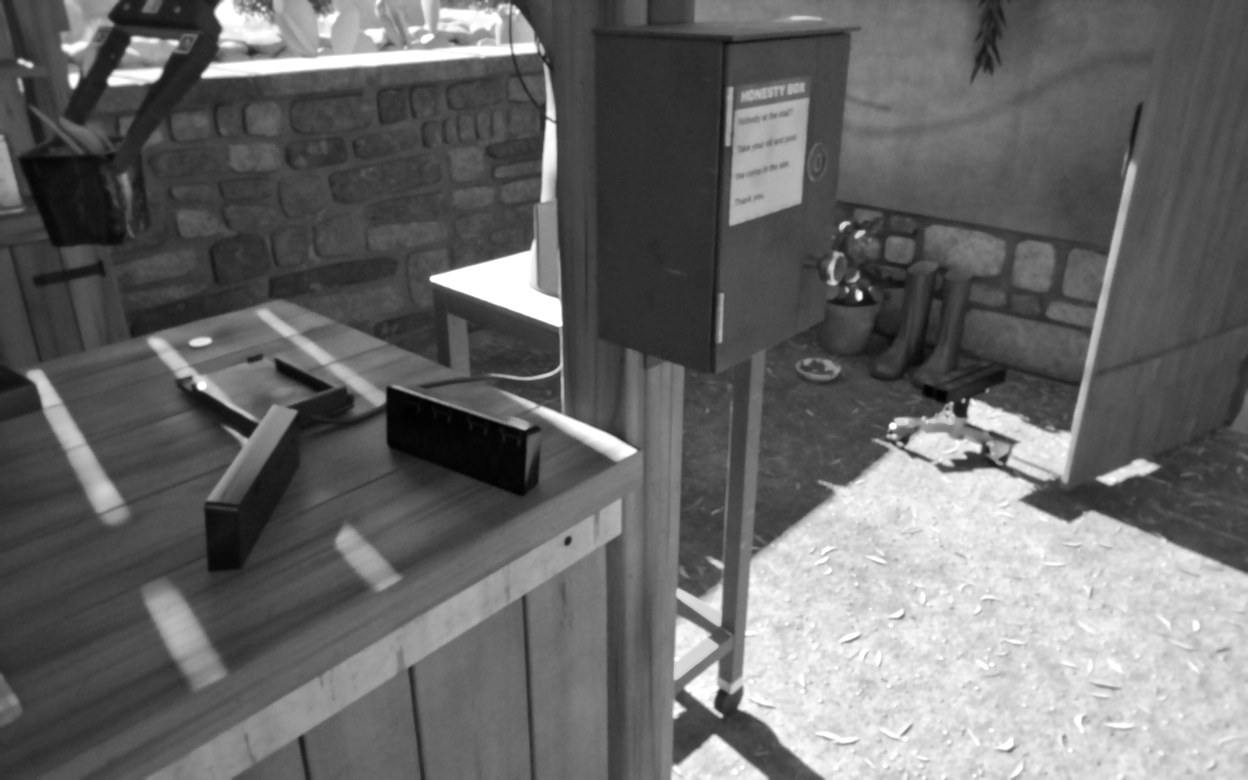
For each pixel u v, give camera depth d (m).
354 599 0.639
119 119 2.508
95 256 2.170
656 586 0.981
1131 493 2.546
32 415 0.905
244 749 0.620
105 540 0.705
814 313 0.817
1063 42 2.890
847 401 3.094
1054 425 2.931
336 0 4.982
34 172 0.713
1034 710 1.792
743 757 1.685
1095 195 2.959
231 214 2.815
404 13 17.587
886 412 3.014
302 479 0.791
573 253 0.844
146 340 1.091
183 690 0.558
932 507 2.475
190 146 2.686
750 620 2.042
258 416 0.883
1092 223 2.990
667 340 0.742
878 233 3.520
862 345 3.452
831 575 2.195
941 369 3.200
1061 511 2.461
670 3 0.749
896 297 3.542
